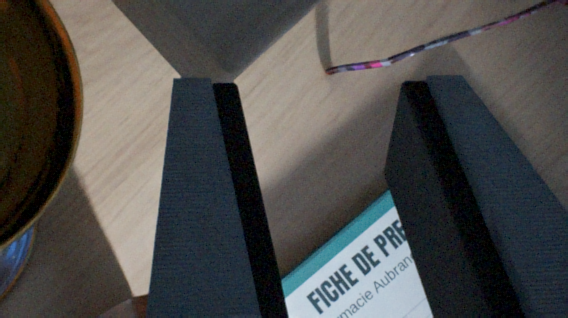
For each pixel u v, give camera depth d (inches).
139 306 15.66
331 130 23.44
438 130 3.41
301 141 23.21
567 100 25.17
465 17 24.85
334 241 22.53
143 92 22.47
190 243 2.90
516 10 25.24
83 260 21.51
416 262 3.48
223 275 2.82
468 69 24.62
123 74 22.43
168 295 2.75
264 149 22.95
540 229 3.07
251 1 8.84
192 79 3.46
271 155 22.97
